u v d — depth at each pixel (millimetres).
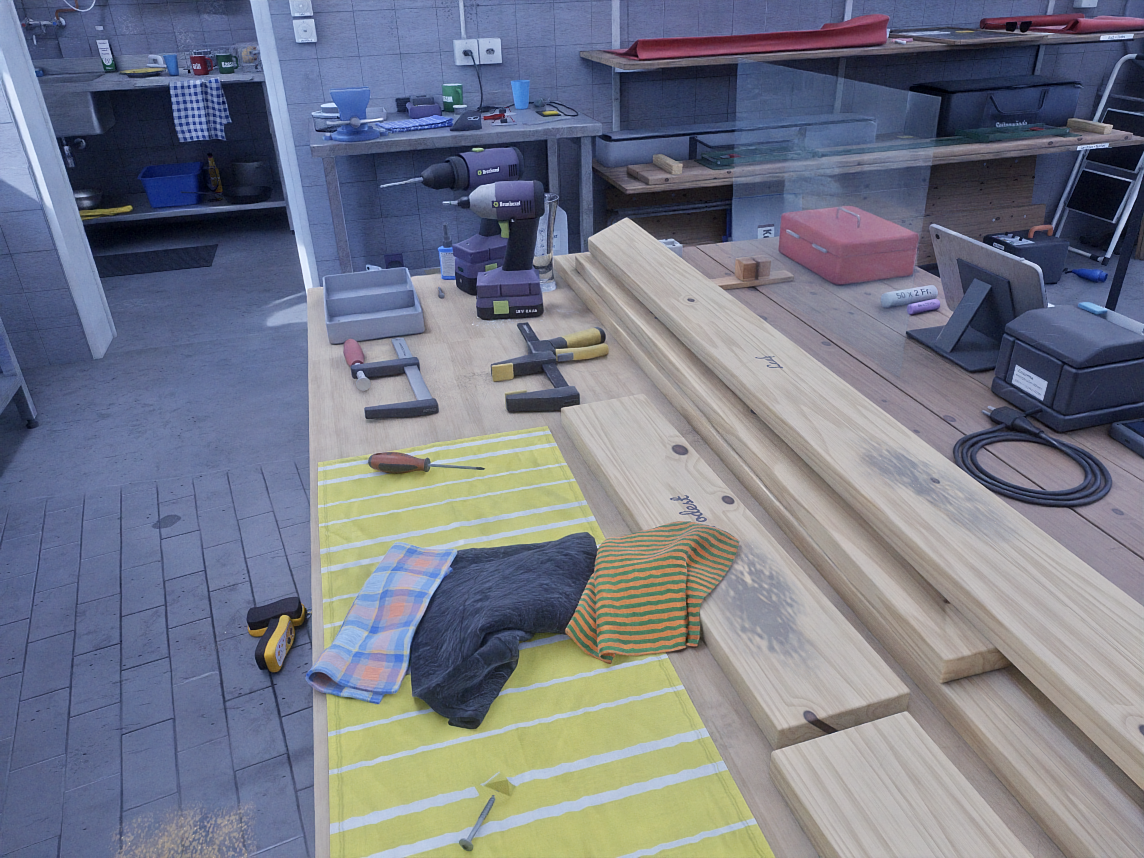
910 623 715
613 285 1478
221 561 2225
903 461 887
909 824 578
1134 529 957
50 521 2412
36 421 2929
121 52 4814
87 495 2527
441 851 598
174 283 4249
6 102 2948
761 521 940
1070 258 4206
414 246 3569
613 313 1435
